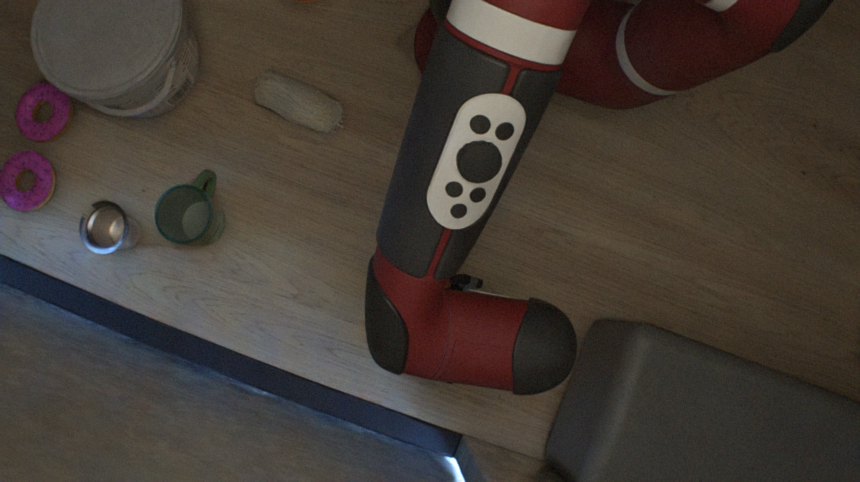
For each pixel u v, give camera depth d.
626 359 0.869
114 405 0.688
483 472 0.831
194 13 1.089
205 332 1.051
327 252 1.076
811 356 1.128
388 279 0.530
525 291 1.096
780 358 1.122
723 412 0.862
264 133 1.083
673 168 1.133
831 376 1.128
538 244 1.104
